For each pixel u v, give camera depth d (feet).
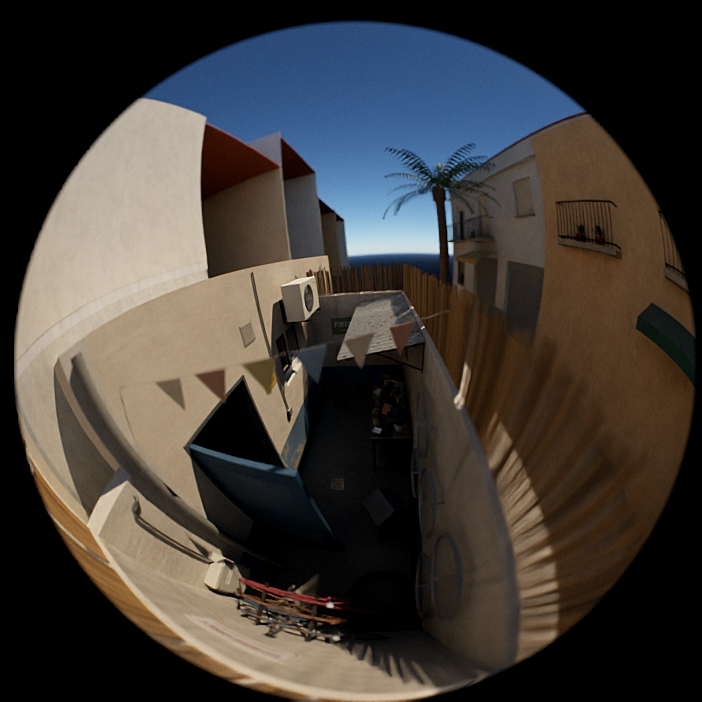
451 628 1.096
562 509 0.757
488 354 2.385
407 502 8.375
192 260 15.694
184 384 3.797
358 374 14.708
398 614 3.708
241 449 11.778
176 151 7.631
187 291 3.783
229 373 5.524
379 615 3.596
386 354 13.755
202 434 12.829
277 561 5.613
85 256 3.899
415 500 6.772
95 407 1.377
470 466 2.468
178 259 13.810
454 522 2.652
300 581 5.186
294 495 3.674
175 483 2.984
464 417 3.010
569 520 0.630
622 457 0.372
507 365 1.917
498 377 2.160
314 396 13.354
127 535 1.177
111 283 7.148
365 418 13.804
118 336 2.053
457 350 3.596
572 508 0.656
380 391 10.331
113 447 1.703
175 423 3.396
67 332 3.682
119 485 1.624
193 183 12.225
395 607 4.024
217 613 1.145
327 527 4.674
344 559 6.180
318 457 11.251
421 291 6.598
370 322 8.334
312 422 12.694
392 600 4.334
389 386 11.338
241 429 13.406
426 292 5.896
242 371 6.178
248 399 6.580
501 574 0.975
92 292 5.505
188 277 15.614
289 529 5.437
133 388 2.399
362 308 10.790
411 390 9.185
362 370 14.519
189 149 9.033
